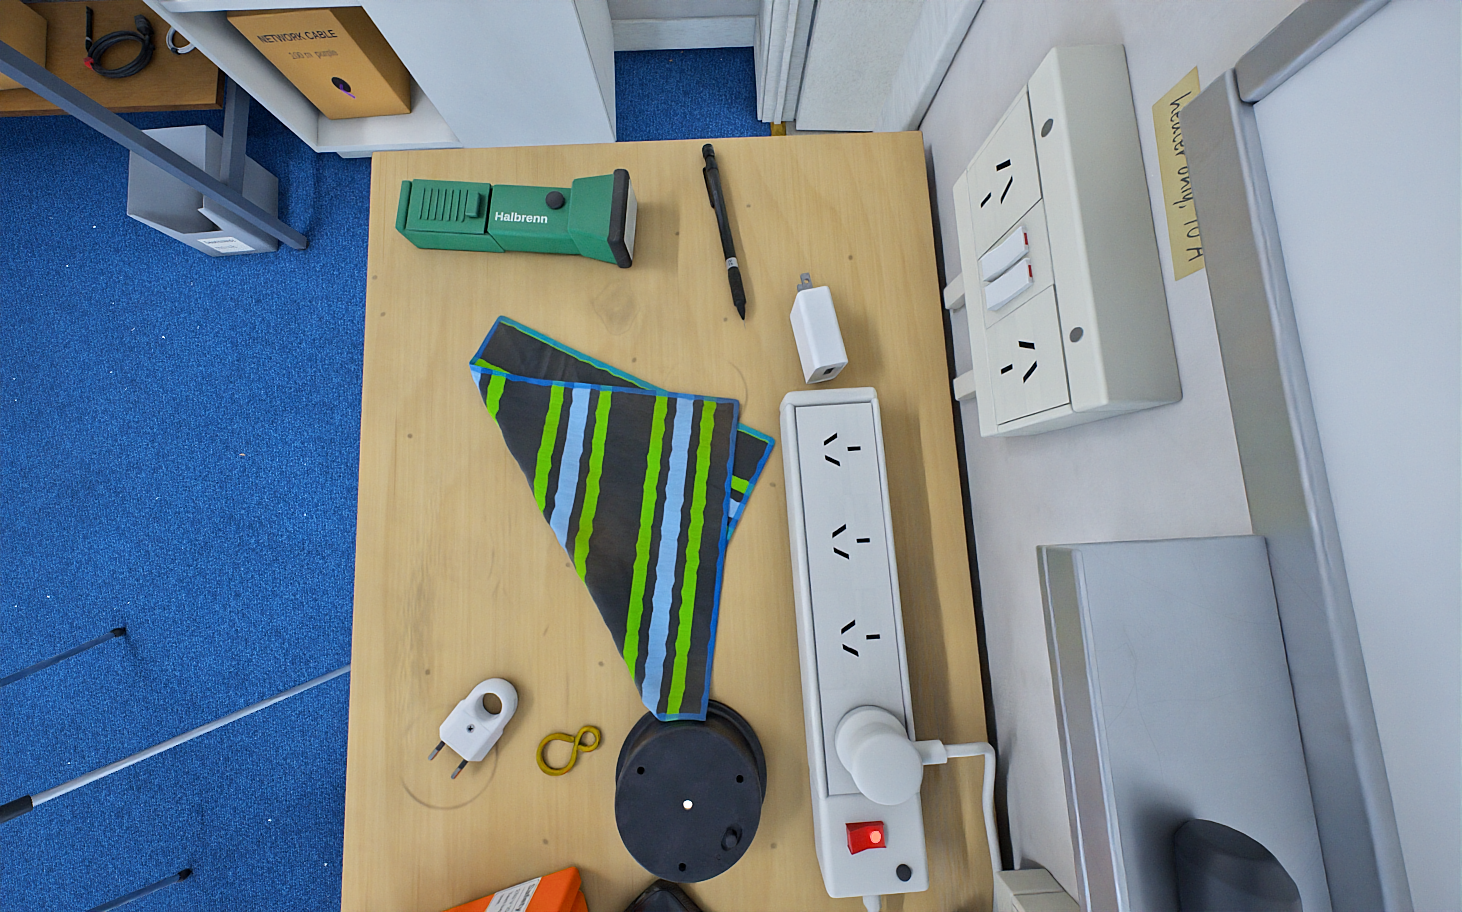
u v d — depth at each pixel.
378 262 0.287
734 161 0.297
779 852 0.250
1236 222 0.121
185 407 1.136
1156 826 0.110
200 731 0.801
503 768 0.254
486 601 0.264
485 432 0.275
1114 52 0.164
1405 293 0.095
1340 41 0.103
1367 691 0.103
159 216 1.073
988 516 0.266
